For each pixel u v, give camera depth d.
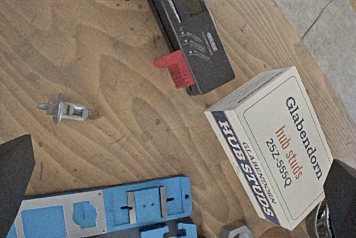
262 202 0.297
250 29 0.316
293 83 0.275
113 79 0.261
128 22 0.266
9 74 0.228
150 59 0.274
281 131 0.270
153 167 0.276
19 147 0.076
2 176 0.068
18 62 0.231
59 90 0.244
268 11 0.325
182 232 0.276
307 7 1.505
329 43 1.569
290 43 0.338
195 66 0.263
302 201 0.282
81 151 0.252
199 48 0.265
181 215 0.276
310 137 0.284
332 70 1.577
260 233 0.325
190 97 0.290
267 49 0.325
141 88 0.271
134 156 0.270
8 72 0.228
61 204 0.234
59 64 0.244
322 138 0.291
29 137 0.082
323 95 0.359
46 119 0.240
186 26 0.259
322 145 0.291
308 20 1.506
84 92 0.252
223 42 0.303
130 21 0.266
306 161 0.283
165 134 0.281
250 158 0.269
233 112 0.251
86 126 0.253
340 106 0.372
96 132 0.256
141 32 0.270
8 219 0.072
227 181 0.307
